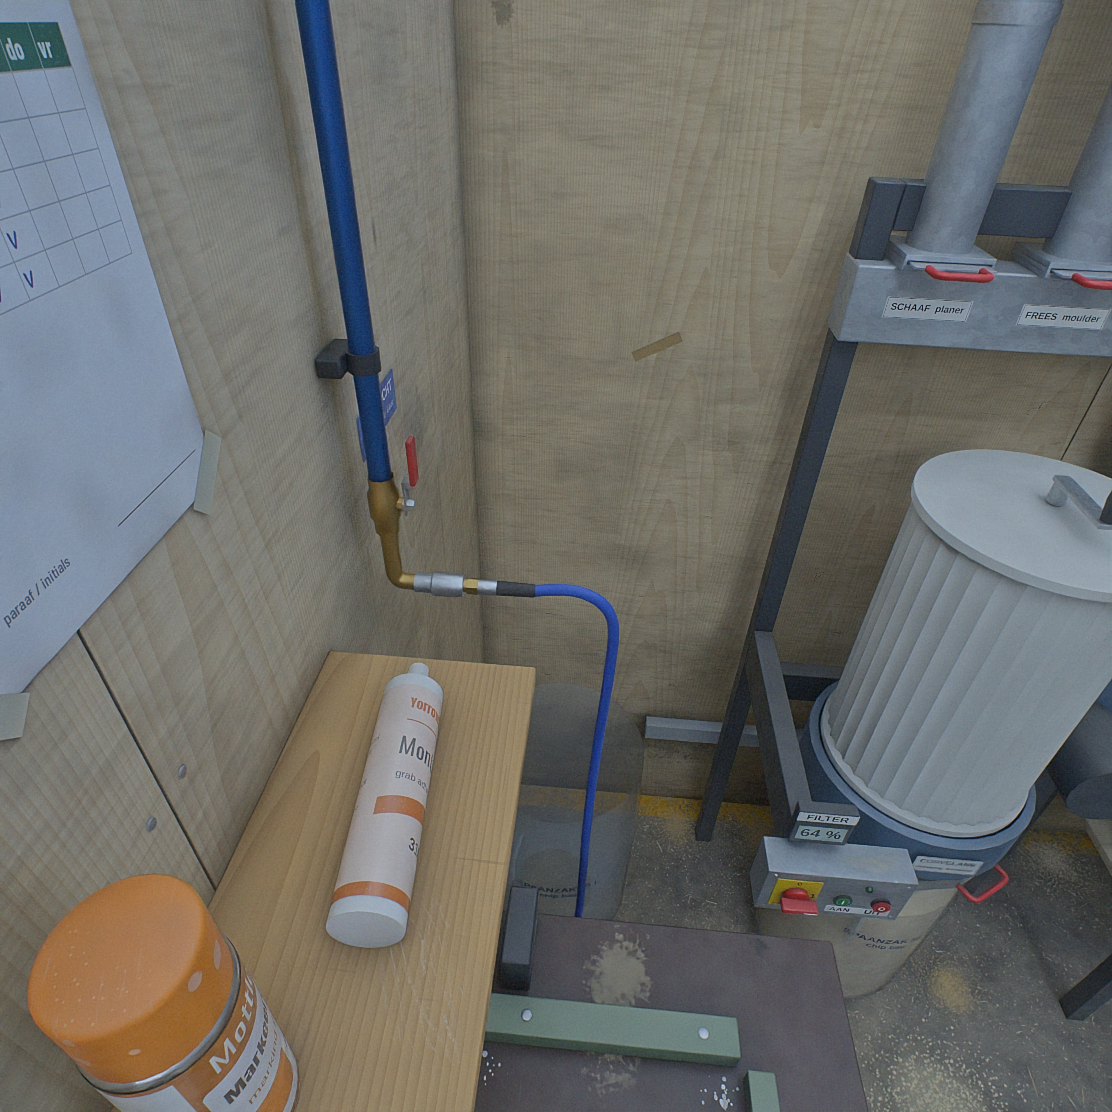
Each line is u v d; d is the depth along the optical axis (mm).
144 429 373
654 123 1033
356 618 749
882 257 999
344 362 598
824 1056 799
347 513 698
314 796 550
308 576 612
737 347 1224
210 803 475
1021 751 1059
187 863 452
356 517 725
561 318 1218
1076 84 966
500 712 622
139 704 390
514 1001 807
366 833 474
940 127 1008
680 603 1588
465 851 518
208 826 474
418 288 896
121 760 379
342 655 670
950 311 1007
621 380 1278
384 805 490
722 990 850
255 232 479
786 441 1325
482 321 1232
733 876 1854
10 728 299
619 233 1128
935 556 988
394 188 770
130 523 367
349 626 728
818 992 852
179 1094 295
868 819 1221
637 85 1007
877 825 1213
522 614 1647
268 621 542
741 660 1534
